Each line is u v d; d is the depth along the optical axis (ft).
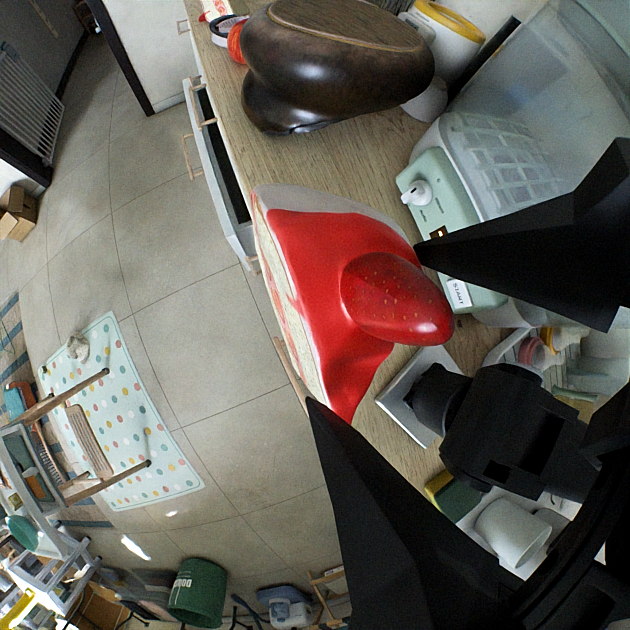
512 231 0.167
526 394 0.326
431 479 0.785
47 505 0.932
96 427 2.722
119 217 2.924
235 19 0.557
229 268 3.302
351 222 0.232
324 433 0.191
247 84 0.569
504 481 0.309
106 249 2.878
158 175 3.064
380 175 0.770
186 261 3.175
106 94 2.608
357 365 0.273
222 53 0.653
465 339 0.819
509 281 0.215
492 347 0.848
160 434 2.995
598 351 0.847
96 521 2.423
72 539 1.823
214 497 3.115
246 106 0.618
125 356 2.930
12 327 2.201
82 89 2.328
